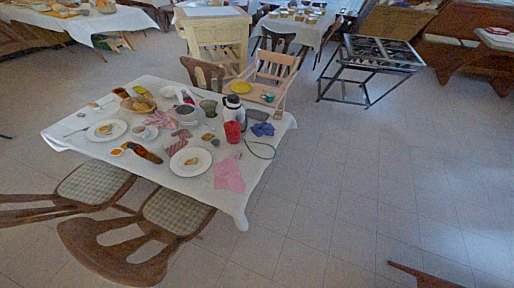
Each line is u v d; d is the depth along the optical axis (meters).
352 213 1.318
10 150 1.528
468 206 1.398
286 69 2.693
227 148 0.837
